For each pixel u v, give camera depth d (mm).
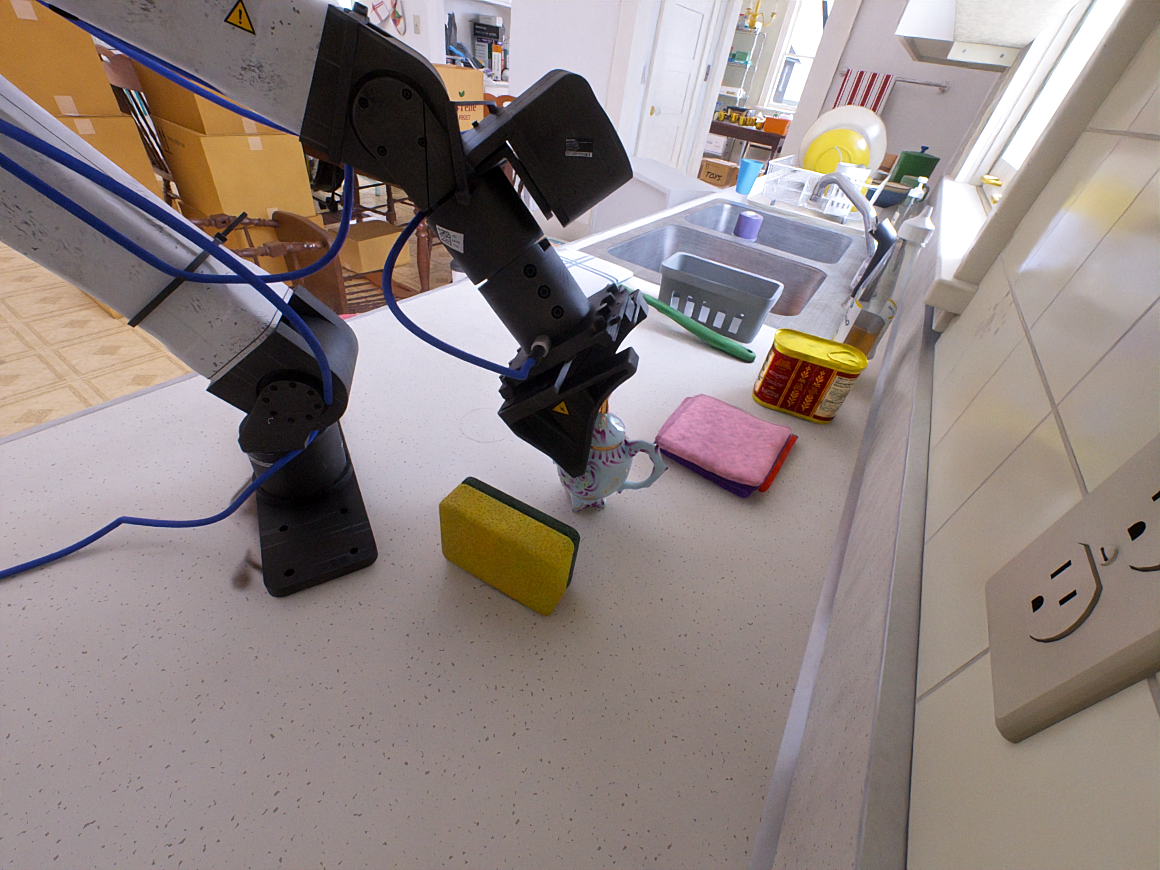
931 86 2201
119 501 353
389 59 209
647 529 398
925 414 411
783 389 549
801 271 1058
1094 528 150
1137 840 101
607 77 2986
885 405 558
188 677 269
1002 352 321
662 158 3905
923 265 911
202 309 260
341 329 333
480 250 276
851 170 1325
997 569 201
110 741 242
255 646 286
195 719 254
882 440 478
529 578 306
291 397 291
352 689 275
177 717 254
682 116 3855
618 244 991
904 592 258
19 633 275
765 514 430
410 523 371
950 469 306
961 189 1078
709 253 1154
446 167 236
